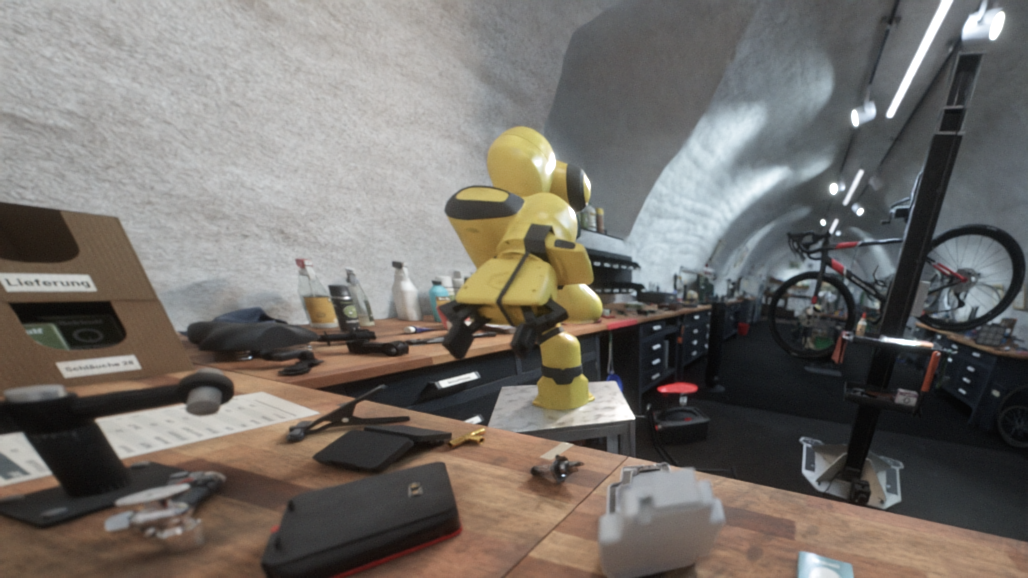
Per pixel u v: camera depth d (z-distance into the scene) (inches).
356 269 53.56
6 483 15.48
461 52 50.22
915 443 109.32
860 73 105.95
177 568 12.74
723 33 80.44
